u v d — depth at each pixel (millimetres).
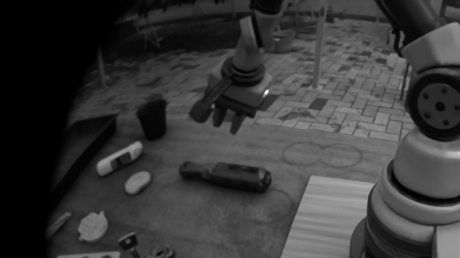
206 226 504
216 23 4437
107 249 407
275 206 571
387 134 2375
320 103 2541
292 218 561
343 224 562
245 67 379
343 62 3338
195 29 4128
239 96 410
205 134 681
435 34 273
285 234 534
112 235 428
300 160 676
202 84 2545
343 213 579
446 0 4382
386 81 3115
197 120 341
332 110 2489
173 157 603
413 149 343
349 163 700
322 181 626
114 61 2992
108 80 2506
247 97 414
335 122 2364
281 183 616
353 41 4044
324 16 2246
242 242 502
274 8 320
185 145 639
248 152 662
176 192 537
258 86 412
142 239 446
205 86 2520
